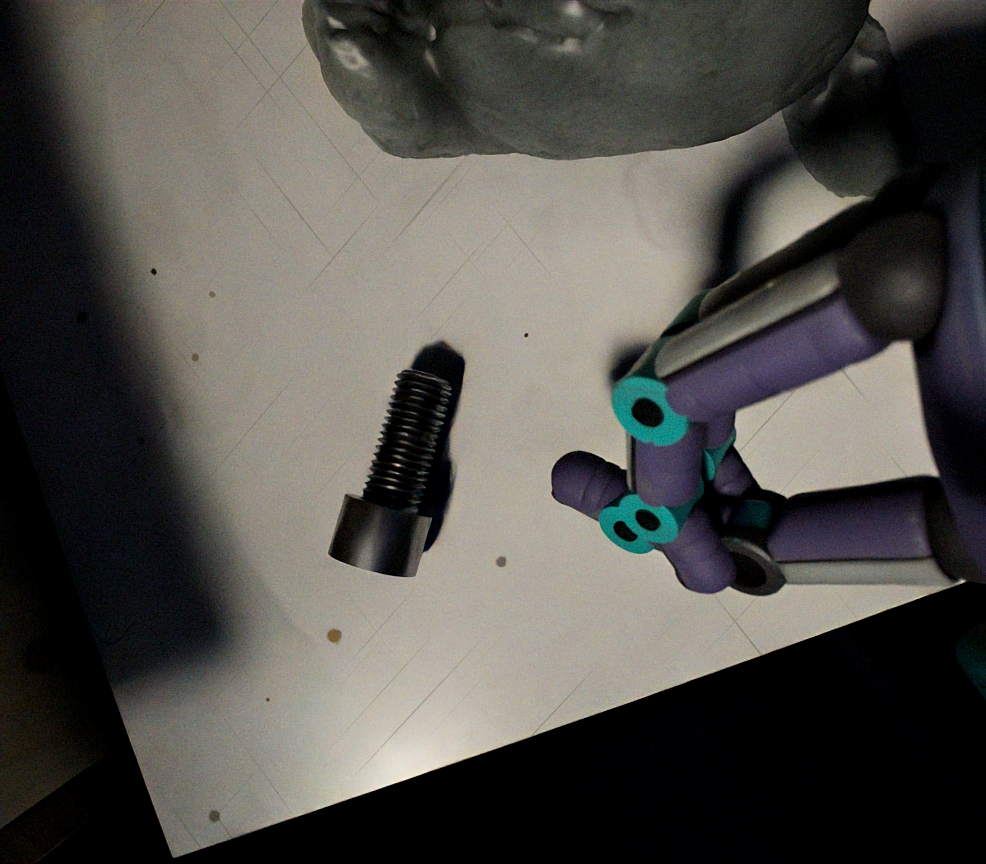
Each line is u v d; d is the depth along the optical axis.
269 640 0.221
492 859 0.975
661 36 0.133
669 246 0.207
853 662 0.691
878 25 0.168
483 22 0.146
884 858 0.914
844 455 0.201
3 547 0.221
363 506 0.187
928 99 0.198
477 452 0.213
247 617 0.221
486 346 0.213
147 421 0.226
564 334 0.210
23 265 0.231
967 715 0.674
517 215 0.212
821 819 0.924
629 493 0.123
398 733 0.216
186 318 0.224
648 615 0.207
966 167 0.068
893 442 0.199
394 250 0.216
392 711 0.216
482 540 0.213
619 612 0.208
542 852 0.967
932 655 0.678
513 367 0.212
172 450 0.225
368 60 0.163
